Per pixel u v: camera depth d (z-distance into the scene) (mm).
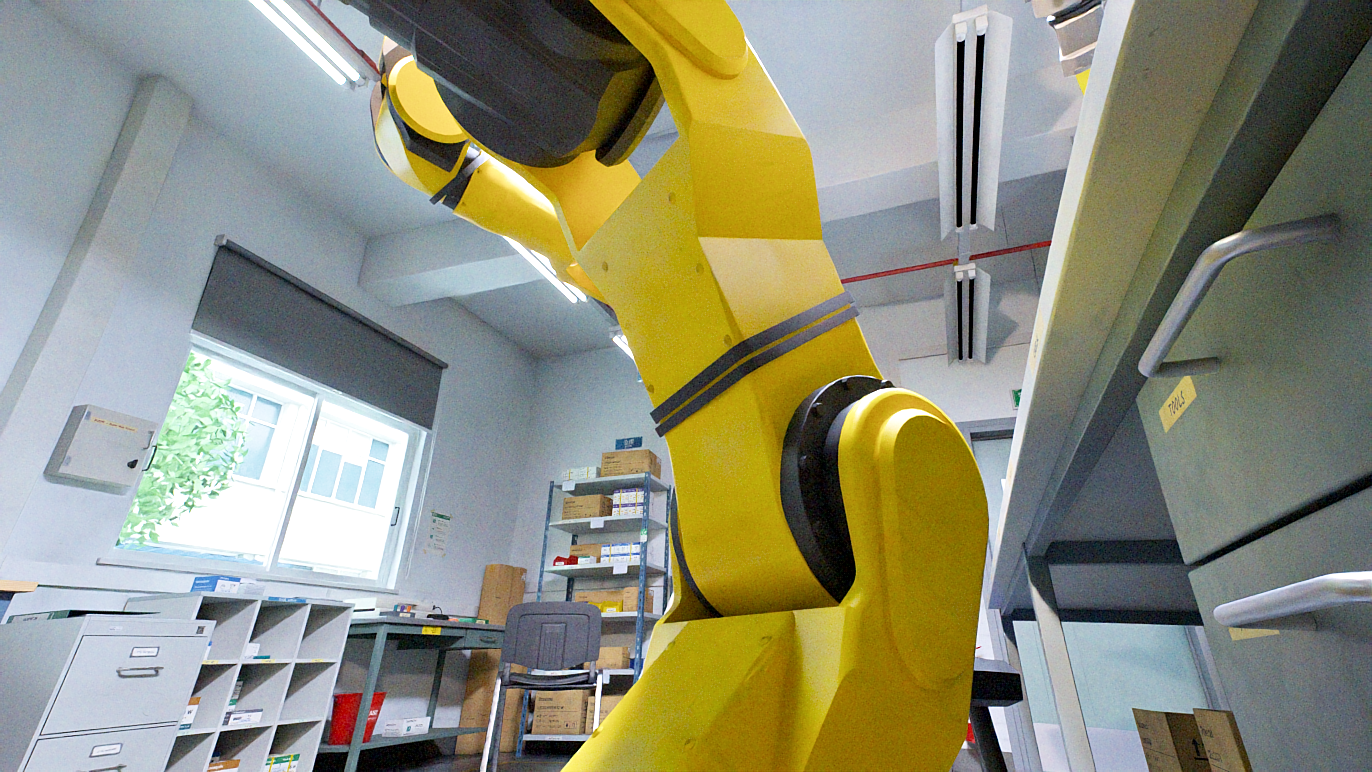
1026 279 5114
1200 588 501
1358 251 281
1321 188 299
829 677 297
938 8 3089
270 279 3996
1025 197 4254
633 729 332
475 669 5030
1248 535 417
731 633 357
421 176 666
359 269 4607
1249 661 443
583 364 6247
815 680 303
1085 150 400
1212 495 451
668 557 5201
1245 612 327
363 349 4524
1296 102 319
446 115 636
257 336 3871
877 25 3156
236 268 3826
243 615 3297
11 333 2977
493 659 5083
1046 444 854
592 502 5214
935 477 356
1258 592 411
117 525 3207
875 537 328
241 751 3330
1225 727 1573
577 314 5638
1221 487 435
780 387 378
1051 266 529
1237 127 333
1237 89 328
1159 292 464
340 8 3148
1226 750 1604
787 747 298
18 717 2490
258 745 3312
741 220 398
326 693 3603
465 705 4959
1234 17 314
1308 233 293
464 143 653
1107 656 4238
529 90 404
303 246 4240
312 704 3607
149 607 3144
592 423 5963
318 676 3659
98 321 3130
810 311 412
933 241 4663
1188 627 4136
